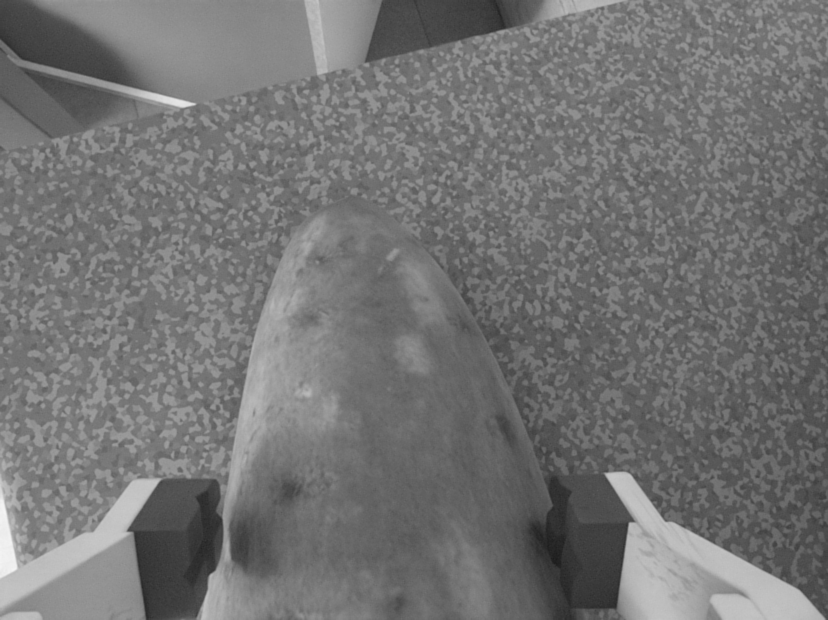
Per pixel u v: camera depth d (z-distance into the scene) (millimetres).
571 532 99
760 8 211
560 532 107
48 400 168
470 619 92
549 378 181
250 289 179
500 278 186
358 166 188
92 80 1113
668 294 189
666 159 198
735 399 185
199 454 169
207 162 185
